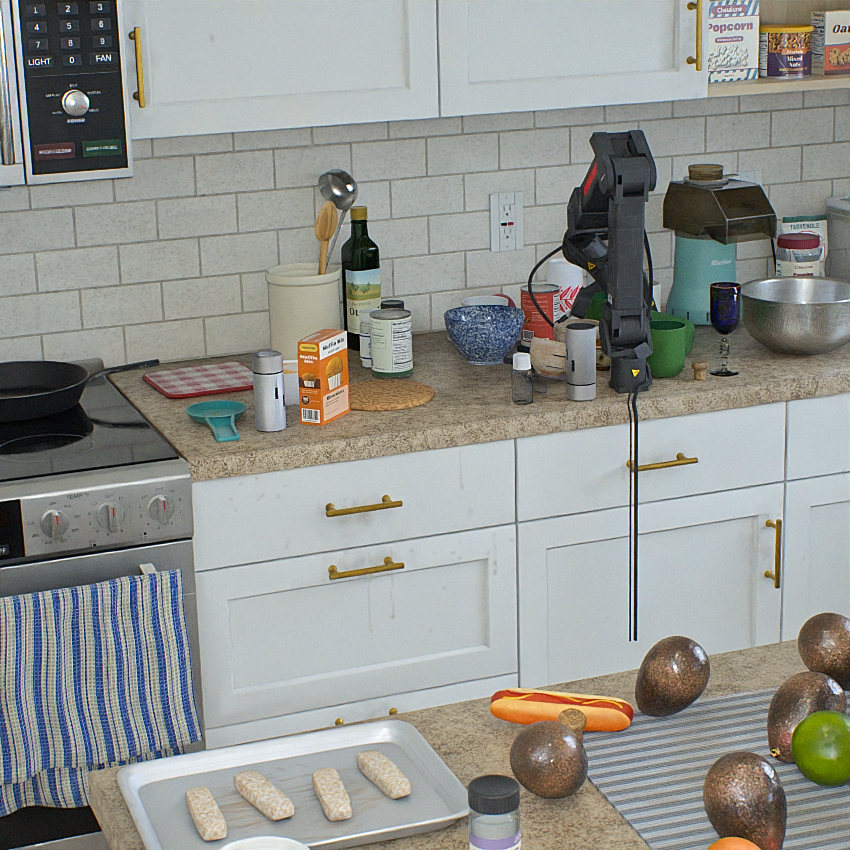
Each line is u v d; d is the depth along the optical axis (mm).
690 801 1769
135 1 3021
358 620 3104
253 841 1635
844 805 1753
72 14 2906
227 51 3103
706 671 1905
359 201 3581
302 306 3411
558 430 3135
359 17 3171
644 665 1918
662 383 3274
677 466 3247
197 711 2990
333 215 3366
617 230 3153
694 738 1900
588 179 3292
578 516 3199
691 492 3270
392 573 3097
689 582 3324
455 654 3178
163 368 3478
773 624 3403
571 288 3591
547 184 3715
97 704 2850
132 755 2885
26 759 2815
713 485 3283
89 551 2859
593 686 2039
